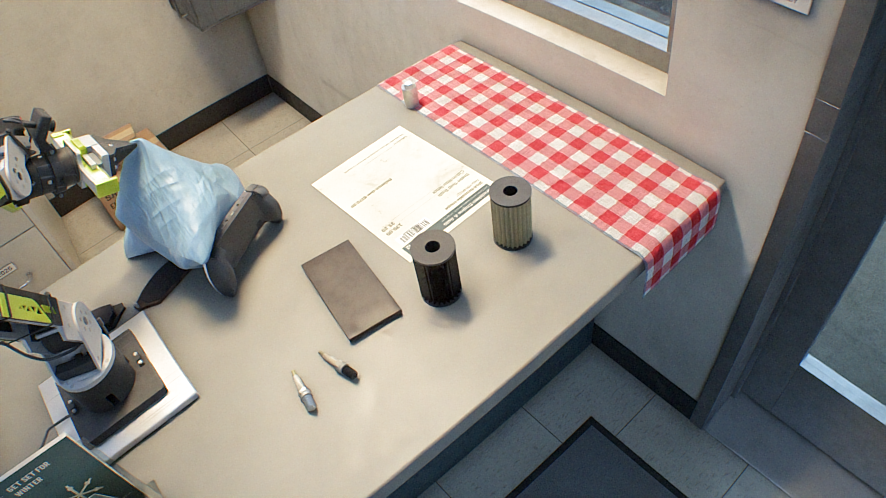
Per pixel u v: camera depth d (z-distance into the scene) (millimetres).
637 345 1568
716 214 1044
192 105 2566
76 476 607
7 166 678
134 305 970
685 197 1007
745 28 840
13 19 1890
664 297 1365
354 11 1753
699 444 1505
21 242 1835
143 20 2222
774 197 968
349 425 795
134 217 927
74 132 2252
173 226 882
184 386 841
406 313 910
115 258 1050
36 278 1933
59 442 570
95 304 979
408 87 1238
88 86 2202
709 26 887
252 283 978
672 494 1422
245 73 2666
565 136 1144
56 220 2201
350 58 1955
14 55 1951
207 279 993
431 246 876
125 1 2134
